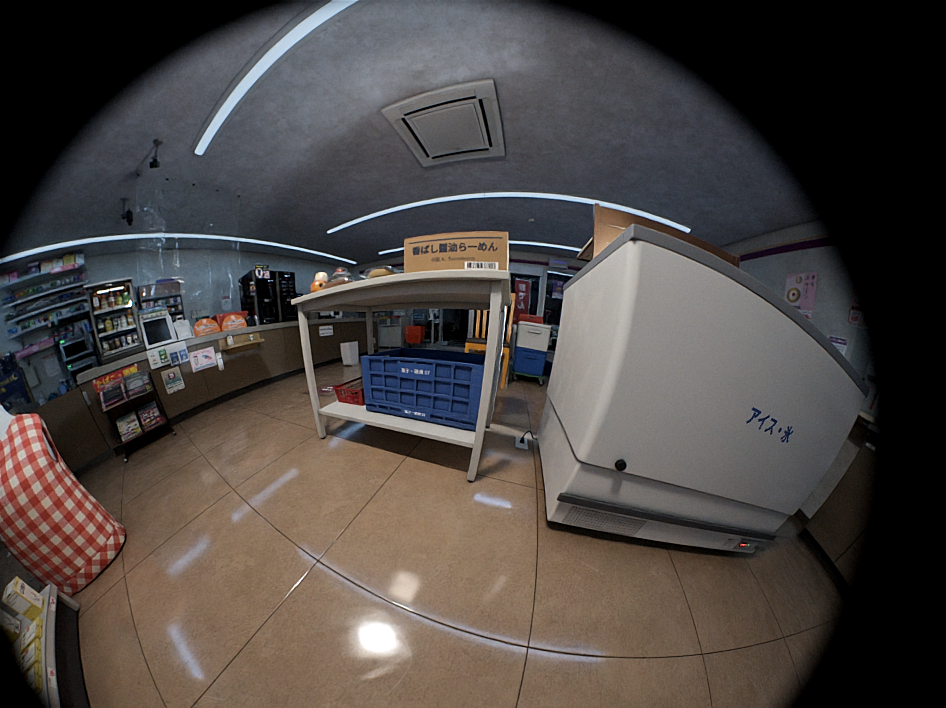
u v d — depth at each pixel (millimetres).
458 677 262
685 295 165
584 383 462
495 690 229
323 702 197
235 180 769
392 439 1109
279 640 292
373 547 561
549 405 881
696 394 227
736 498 208
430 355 1085
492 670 268
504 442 1095
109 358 583
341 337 3307
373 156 992
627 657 202
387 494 759
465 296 773
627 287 231
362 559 523
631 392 312
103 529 237
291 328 2361
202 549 438
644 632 232
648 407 303
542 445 886
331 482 802
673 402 266
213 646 221
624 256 212
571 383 573
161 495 580
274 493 718
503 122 503
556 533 576
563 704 169
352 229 2655
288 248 2893
